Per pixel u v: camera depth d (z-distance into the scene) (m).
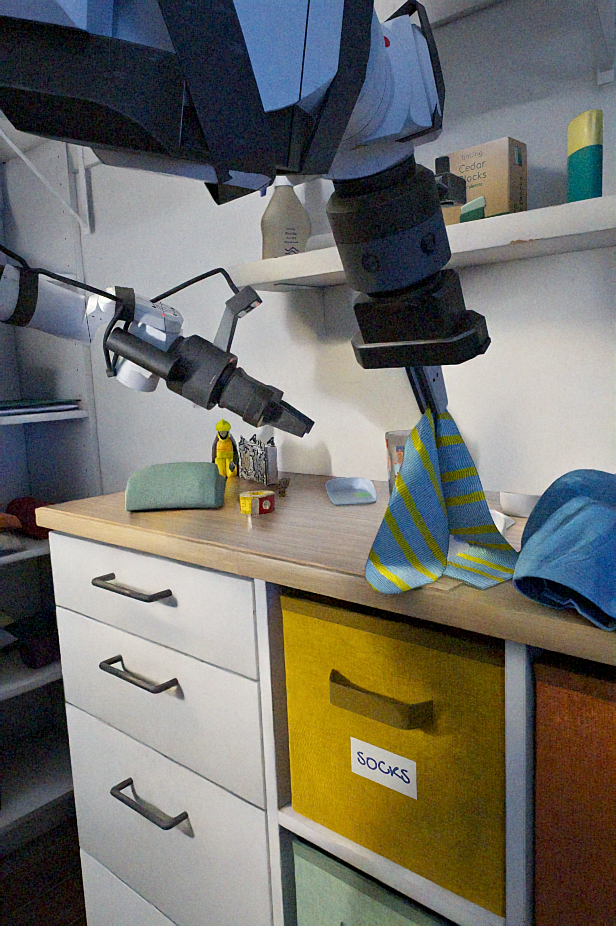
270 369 1.311
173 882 0.972
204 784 0.891
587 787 0.552
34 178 1.734
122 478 1.691
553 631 0.534
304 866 0.797
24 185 1.770
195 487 0.993
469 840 0.642
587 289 0.910
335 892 0.769
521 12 0.919
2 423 1.553
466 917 0.642
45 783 1.775
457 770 0.641
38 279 0.882
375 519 0.883
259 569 0.747
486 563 0.660
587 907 0.566
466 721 0.627
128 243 1.549
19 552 1.606
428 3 0.983
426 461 0.629
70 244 1.667
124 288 0.940
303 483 1.177
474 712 0.620
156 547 0.868
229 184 0.273
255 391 0.917
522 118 0.936
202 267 1.398
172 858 0.965
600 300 0.902
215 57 0.239
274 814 0.806
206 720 0.869
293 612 0.751
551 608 0.554
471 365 1.035
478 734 0.621
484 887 0.639
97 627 1.016
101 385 1.696
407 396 1.117
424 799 0.670
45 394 1.843
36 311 0.883
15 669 1.720
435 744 0.653
